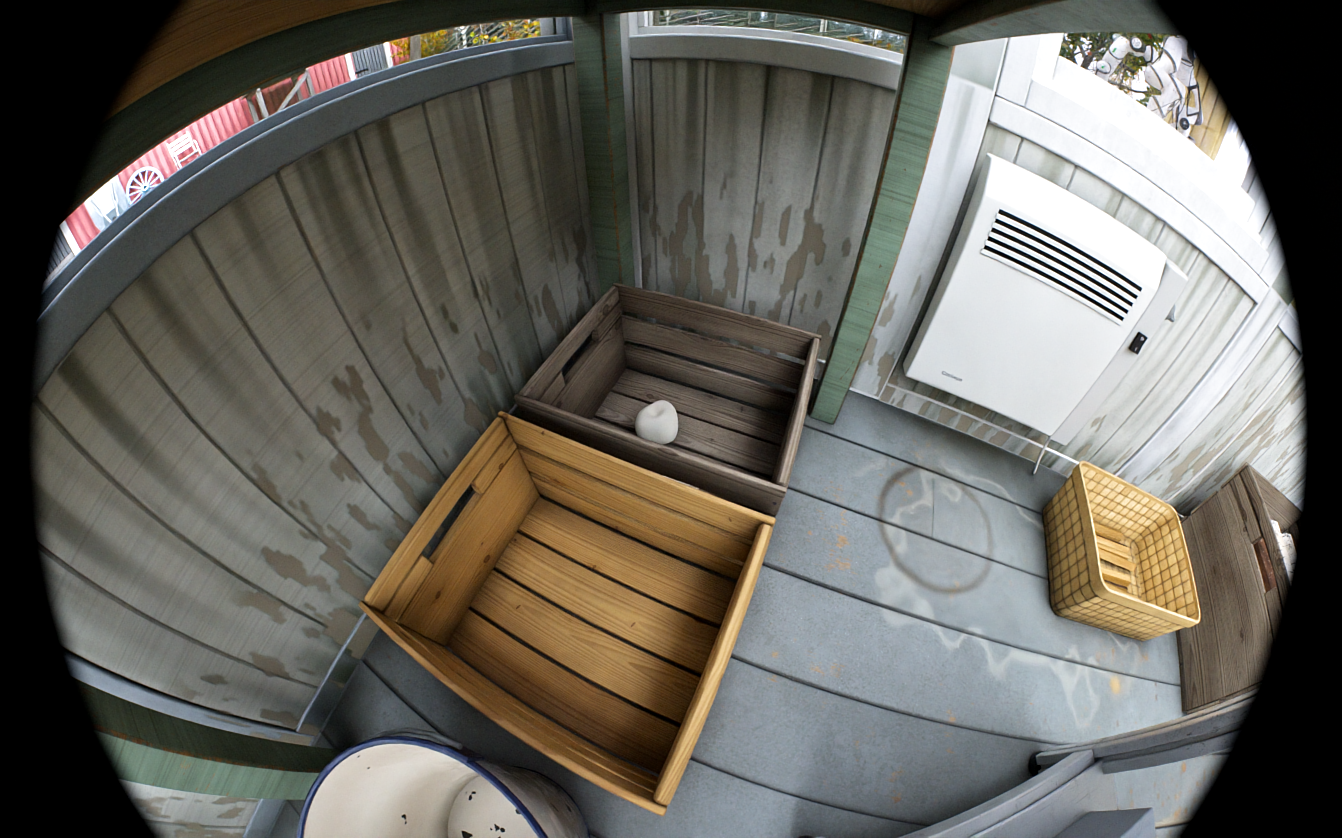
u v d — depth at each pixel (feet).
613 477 1.621
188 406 0.687
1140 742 0.602
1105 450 1.858
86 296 0.295
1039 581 1.733
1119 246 1.033
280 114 0.695
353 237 1.102
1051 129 1.025
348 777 0.736
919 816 1.129
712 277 2.545
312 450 1.188
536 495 2.124
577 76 1.529
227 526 0.871
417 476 1.776
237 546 0.914
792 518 2.096
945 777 1.216
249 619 0.964
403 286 1.394
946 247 1.728
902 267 1.919
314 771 0.934
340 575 1.410
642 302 2.316
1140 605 1.136
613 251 2.249
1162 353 1.258
